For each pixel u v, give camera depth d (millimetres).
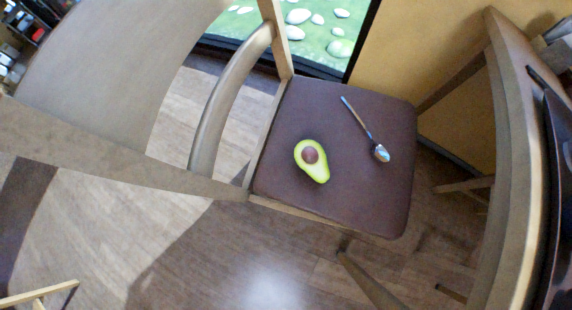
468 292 674
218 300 675
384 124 412
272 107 452
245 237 756
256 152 422
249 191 392
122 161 111
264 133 434
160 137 864
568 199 85
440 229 772
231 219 774
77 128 71
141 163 130
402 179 380
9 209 643
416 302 678
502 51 171
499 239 144
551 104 125
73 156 71
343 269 729
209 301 670
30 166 776
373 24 457
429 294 686
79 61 66
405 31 425
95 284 624
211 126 247
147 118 138
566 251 78
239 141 865
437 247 749
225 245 743
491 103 442
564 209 85
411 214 792
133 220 746
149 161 139
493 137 553
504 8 201
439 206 803
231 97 282
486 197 816
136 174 127
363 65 639
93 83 81
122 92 107
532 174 107
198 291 680
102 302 600
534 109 130
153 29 117
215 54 963
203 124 239
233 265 722
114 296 622
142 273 679
